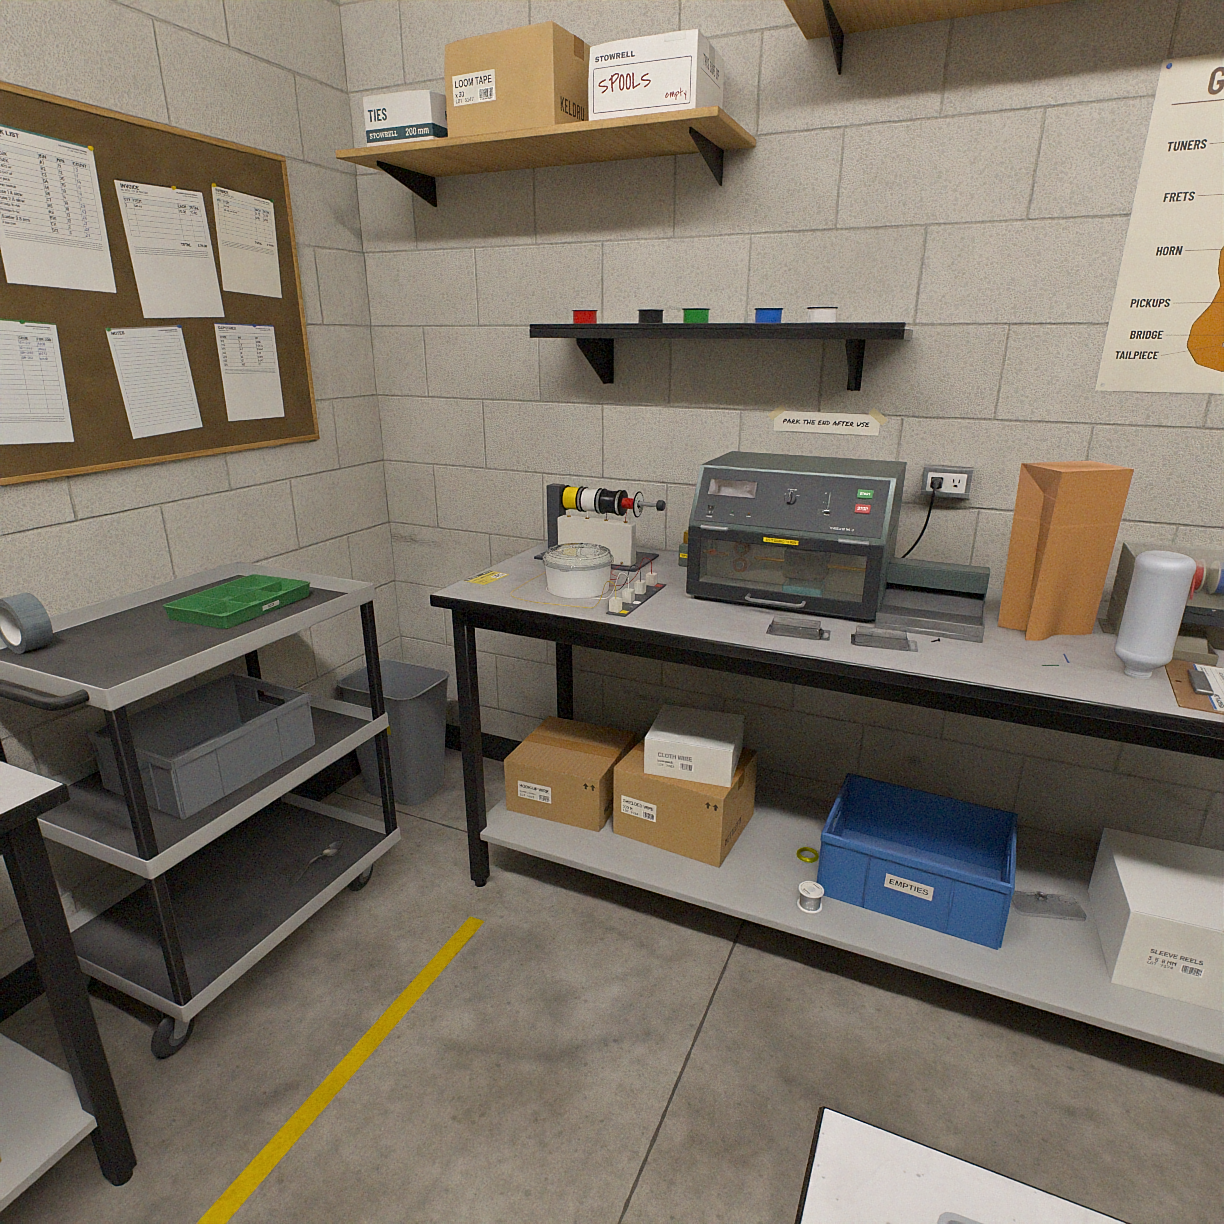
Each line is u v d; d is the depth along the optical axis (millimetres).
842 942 1679
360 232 2311
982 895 1634
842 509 1597
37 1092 1335
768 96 1767
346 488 2408
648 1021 1694
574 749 2138
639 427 2140
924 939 1684
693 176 1885
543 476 2313
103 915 1806
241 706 1955
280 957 1865
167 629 1648
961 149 1648
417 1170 1389
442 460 2446
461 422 2374
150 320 1756
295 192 2079
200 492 1947
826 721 2177
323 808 2187
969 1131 1462
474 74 1763
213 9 1800
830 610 1636
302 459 2231
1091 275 1622
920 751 2091
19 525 1580
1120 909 1576
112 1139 1324
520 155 1898
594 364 2037
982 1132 1460
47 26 1501
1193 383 1605
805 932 1711
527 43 1687
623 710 2452
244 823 2150
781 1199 1345
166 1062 1593
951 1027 1683
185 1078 1559
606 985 1788
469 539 2497
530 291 2150
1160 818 1892
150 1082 1550
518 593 1813
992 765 2022
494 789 2563
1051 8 1520
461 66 1772
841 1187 536
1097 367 1666
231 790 1677
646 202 1949
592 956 1872
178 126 1764
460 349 2297
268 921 1790
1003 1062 1602
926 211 1708
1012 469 1793
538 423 2265
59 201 1552
